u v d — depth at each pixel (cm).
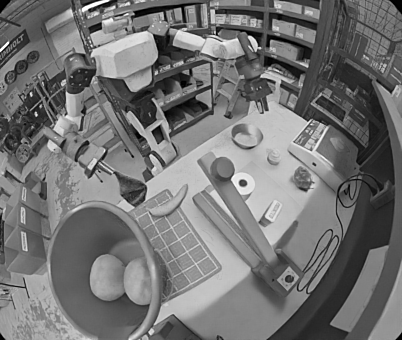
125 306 30.8
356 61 32.4
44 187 171.3
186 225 50.0
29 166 215.6
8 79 123.8
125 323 21.0
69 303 18.1
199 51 57.4
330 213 46.1
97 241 38.5
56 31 166.1
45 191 166.9
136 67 48.6
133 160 185.0
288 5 88.8
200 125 209.4
